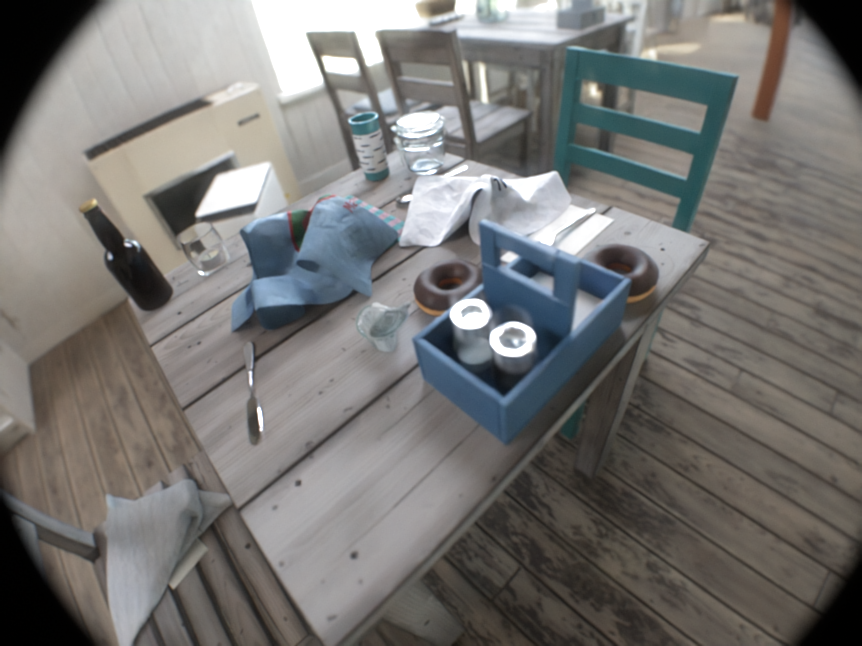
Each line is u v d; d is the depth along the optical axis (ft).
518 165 8.033
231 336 1.922
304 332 1.880
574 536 3.371
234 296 2.136
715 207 6.337
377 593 1.105
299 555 1.199
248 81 6.468
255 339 1.886
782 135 7.939
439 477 1.324
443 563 3.357
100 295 6.299
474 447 1.382
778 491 3.327
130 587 2.022
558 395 1.480
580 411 3.683
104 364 5.578
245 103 5.768
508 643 2.888
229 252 2.451
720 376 4.227
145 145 5.092
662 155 7.708
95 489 4.162
